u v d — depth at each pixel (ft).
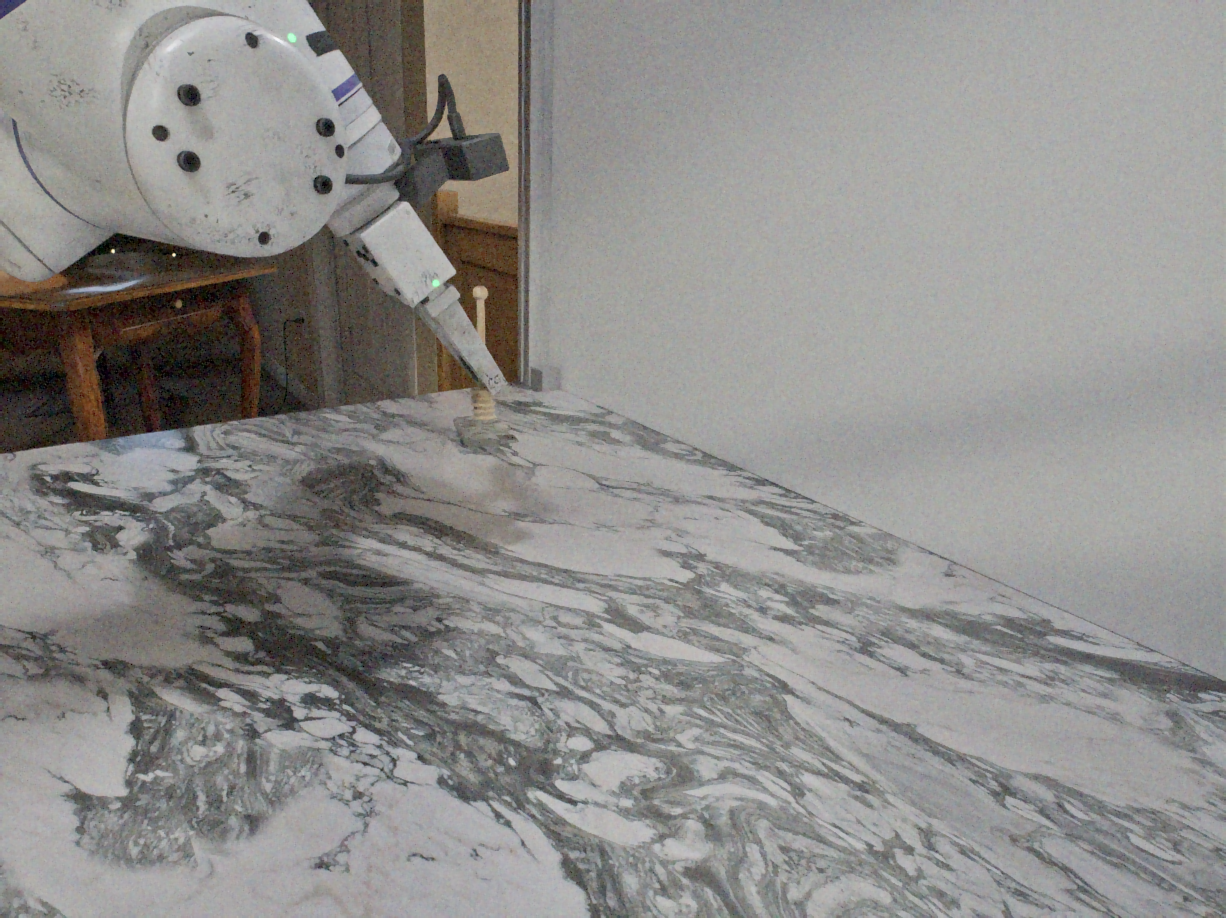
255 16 1.556
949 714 1.907
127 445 3.362
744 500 3.077
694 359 3.518
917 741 1.811
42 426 10.270
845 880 1.449
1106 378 2.180
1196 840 1.571
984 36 2.283
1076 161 2.147
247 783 1.610
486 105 6.878
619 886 1.417
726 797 1.627
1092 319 2.183
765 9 2.883
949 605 2.389
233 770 1.642
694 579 2.476
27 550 2.477
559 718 1.836
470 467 3.285
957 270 2.470
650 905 1.383
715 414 3.470
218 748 1.700
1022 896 1.432
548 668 2.014
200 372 12.991
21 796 1.555
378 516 2.810
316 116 1.184
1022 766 1.748
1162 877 1.483
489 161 1.818
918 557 2.680
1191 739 1.856
